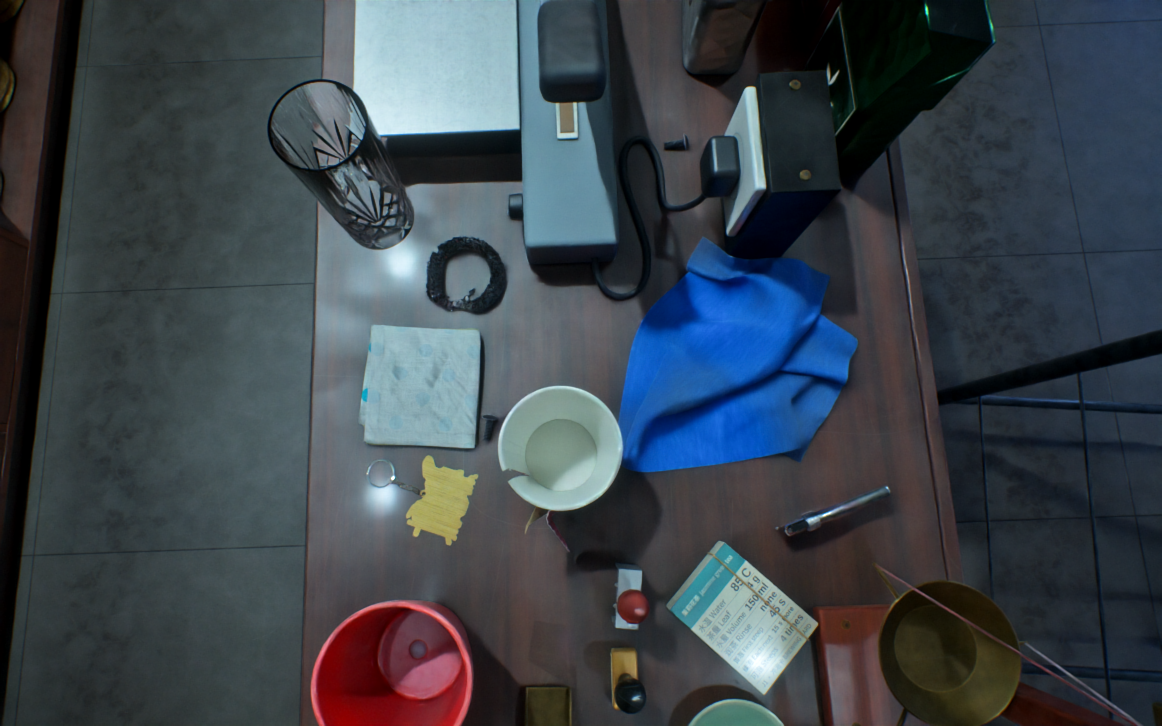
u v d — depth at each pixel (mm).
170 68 1586
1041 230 1472
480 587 524
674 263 571
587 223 525
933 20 480
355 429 549
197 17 1611
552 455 535
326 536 533
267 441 1414
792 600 518
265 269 1487
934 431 540
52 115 1529
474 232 580
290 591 1355
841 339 543
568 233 524
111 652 1339
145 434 1421
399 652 508
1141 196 1483
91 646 1342
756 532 528
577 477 531
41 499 1399
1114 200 1483
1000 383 1014
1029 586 1332
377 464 543
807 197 452
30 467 1412
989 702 397
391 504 537
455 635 426
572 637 516
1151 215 1474
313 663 515
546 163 536
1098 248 1462
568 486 530
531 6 563
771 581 521
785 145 449
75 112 1569
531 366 556
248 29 1602
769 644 493
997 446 1385
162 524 1385
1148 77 1537
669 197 583
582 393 454
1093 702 1290
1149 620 1316
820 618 501
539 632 517
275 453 1409
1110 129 1515
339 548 531
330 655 434
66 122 1564
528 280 571
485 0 561
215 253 1496
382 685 499
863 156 555
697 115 597
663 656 512
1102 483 1368
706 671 509
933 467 536
